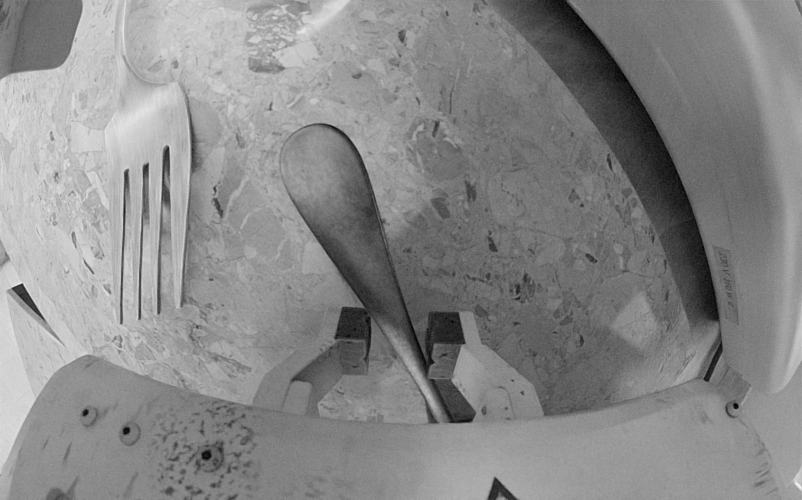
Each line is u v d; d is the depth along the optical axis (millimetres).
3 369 480
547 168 107
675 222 121
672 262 126
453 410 130
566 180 109
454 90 99
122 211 88
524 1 93
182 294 78
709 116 58
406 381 124
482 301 118
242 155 99
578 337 126
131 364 115
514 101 101
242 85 93
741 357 103
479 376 77
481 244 112
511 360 126
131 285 106
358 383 123
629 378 139
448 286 115
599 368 133
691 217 121
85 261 101
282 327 115
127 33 71
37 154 84
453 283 115
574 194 110
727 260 87
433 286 115
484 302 118
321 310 114
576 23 96
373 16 90
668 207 118
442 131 102
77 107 84
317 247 108
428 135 102
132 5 76
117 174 90
